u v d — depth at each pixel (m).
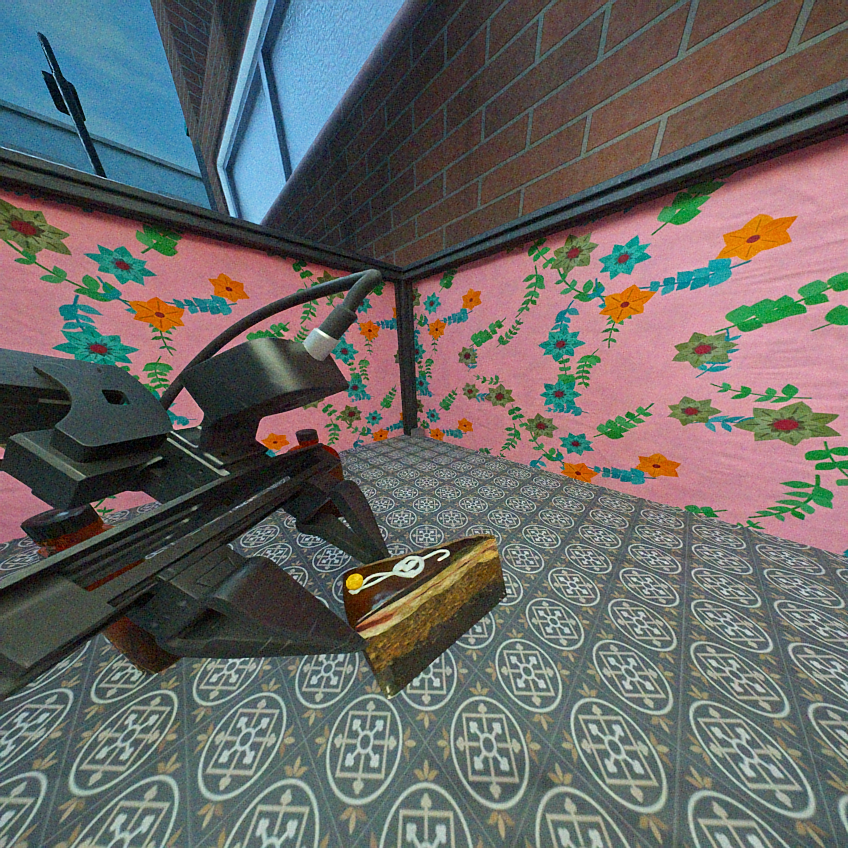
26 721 0.197
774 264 0.314
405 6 0.588
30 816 0.155
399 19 0.606
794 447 0.346
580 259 0.447
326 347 0.099
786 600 0.283
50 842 0.147
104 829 0.150
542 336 0.531
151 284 0.427
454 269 0.629
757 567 0.327
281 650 0.100
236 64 1.157
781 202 0.299
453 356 0.714
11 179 0.306
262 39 1.021
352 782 0.166
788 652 0.234
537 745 0.180
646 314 0.409
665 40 0.363
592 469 0.541
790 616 0.266
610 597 0.290
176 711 0.201
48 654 0.059
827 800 0.156
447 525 0.421
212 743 0.184
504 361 0.609
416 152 0.679
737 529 0.399
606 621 0.264
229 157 1.596
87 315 0.392
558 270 0.476
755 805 0.155
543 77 0.463
